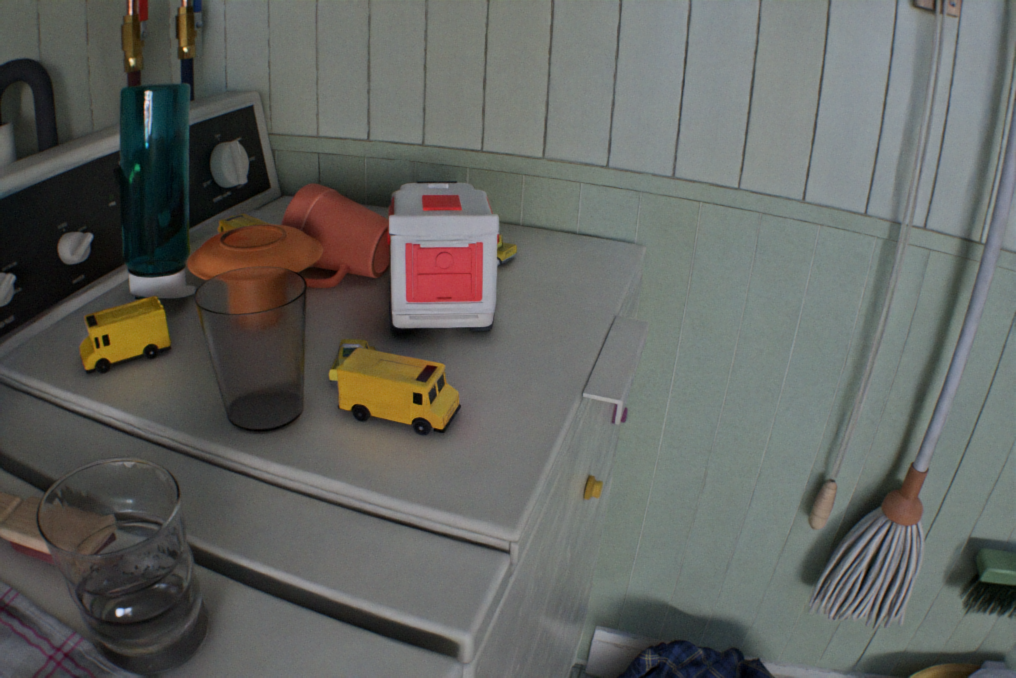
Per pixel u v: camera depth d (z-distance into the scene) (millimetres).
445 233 608
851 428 1002
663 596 1261
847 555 998
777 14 792
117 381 586
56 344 638
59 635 354
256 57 1042
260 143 1051
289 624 392
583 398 621
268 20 1008
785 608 1189
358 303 741
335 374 591
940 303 875
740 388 1035
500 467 516
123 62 875
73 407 567
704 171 917
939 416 867
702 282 984
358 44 984
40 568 400
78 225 732
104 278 774
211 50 1059
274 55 1031
